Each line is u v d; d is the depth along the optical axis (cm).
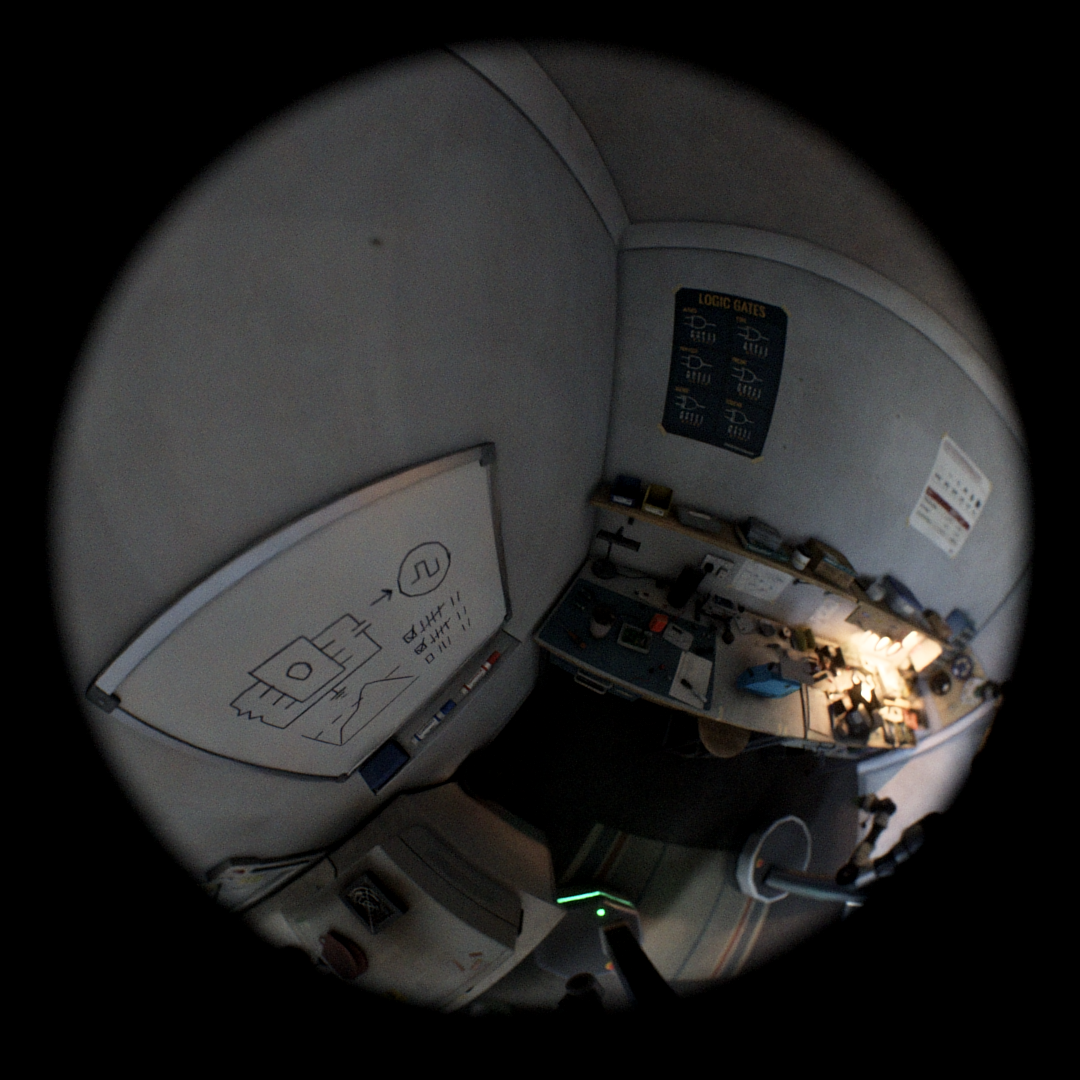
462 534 31.1
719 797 39.1
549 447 46.7
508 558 47.0
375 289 9.0
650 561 99.8
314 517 12.7
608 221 23.9
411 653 27.4
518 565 52.0
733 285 25.5
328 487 14.2
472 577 36.2
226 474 5.4
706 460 64.8
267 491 9.0
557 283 26.6
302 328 6.3
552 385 39.3
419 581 26.2
